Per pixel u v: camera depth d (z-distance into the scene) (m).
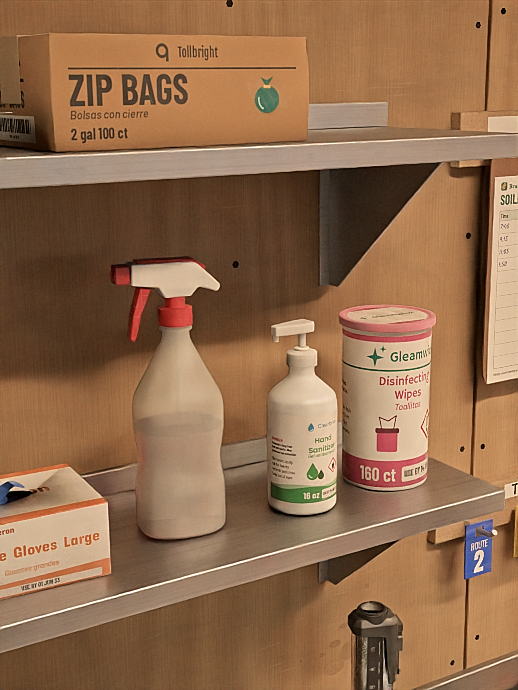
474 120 1.380
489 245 1.415
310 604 1.423
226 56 0.957
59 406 1.177
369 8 1.284
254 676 1.398
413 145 1.057
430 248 1.408
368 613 1.257
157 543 1.092
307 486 1.144
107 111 0.905
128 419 1.225
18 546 0.974
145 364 1.222
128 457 1.235
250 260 1.267
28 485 1.051
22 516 0.976
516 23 1.407
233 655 1.373
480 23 1.376
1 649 0.933
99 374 1.195
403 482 1.223
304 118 1.017
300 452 1.134
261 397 1.315
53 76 0.874
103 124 0.905
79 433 1.196
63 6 1.091
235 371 1.288
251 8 1.202
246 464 1.312
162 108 0.932
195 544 1.089
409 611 1.522
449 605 1.562
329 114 1.272
